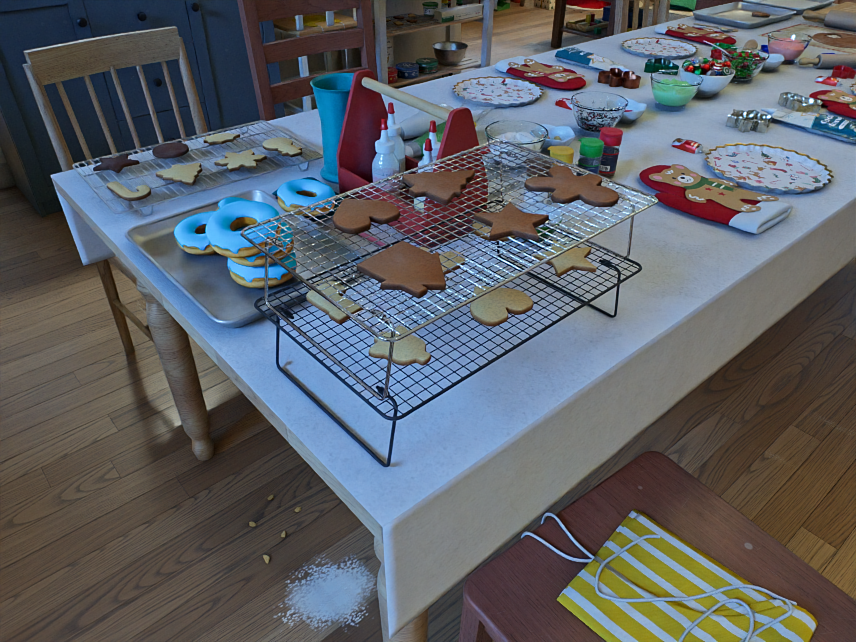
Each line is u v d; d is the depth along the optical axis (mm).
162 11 2624
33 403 1803
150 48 1664
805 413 1788
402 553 638
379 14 3307
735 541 931
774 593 866
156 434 1711
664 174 1176
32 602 1330
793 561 905
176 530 1471
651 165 1264
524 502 785
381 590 873
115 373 1907
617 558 902
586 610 837
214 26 2793
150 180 1195
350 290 903
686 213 1099
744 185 1183
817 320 2140
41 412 1774
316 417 702
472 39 5237
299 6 1826
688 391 1023
